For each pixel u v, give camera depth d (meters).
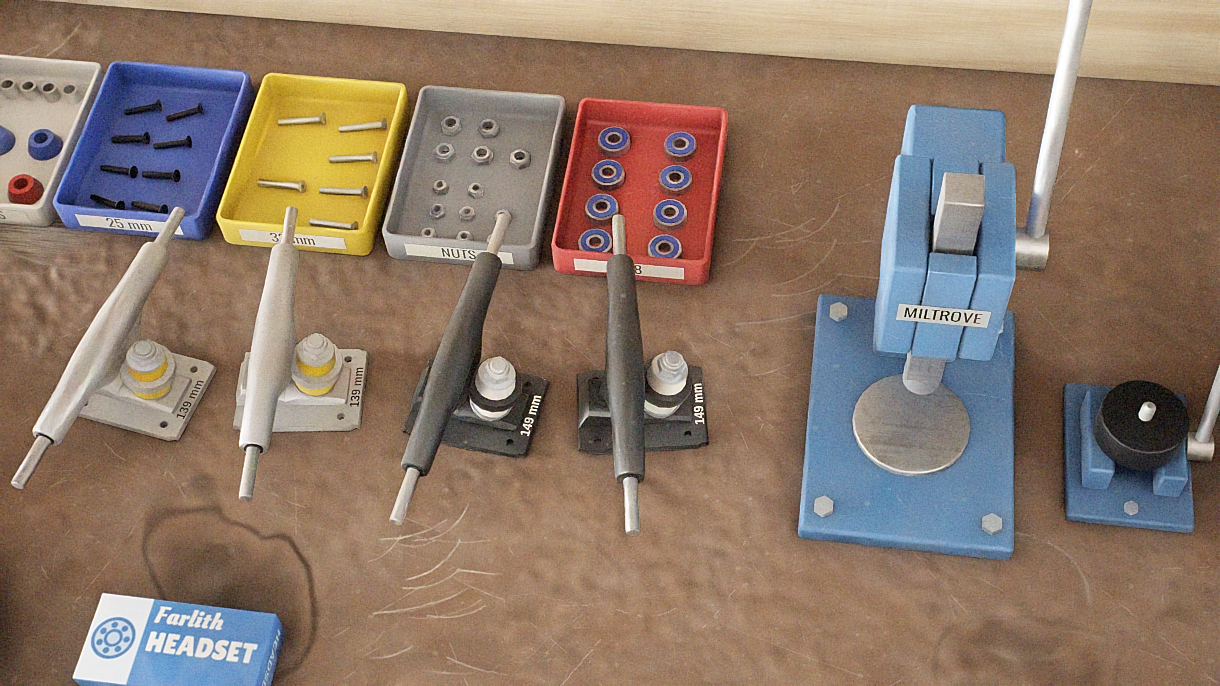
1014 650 0.868
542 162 1.067
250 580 0.911
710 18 1.093
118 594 0.910
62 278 1.036
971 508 0.901
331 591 0.905
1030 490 0.921
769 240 1.028
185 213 0.994
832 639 0.876
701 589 0.896
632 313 0.928
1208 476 0.921
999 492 0.906
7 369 0.999
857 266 1.013
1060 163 1.052
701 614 0.888
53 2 1.175
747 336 0.988
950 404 0.934
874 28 1.079
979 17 1.058
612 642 0.881
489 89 1.110
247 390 0.912
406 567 0.912
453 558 0.913
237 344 1.001
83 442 0.967
